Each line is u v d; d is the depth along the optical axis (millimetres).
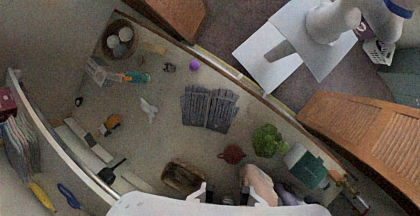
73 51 601
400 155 326
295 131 659
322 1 498
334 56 541
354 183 652
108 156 804
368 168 535
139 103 739
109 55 678
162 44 672
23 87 372
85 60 716
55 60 523
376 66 1209
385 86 1219
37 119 291
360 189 594
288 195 610
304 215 108
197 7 1074
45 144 283
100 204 281
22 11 238
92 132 820
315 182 571
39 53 417
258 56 1436
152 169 798
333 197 687
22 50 326
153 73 702
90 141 715
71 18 476
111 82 717
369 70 1245
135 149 791
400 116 401
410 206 189
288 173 699
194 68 636
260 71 1460
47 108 605
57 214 356
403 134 345
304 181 577
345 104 898
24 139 240
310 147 661
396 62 891
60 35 475
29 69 402
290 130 662
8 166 329
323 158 659
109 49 692
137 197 134
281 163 695
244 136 697
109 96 758
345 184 608
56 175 298
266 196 531
